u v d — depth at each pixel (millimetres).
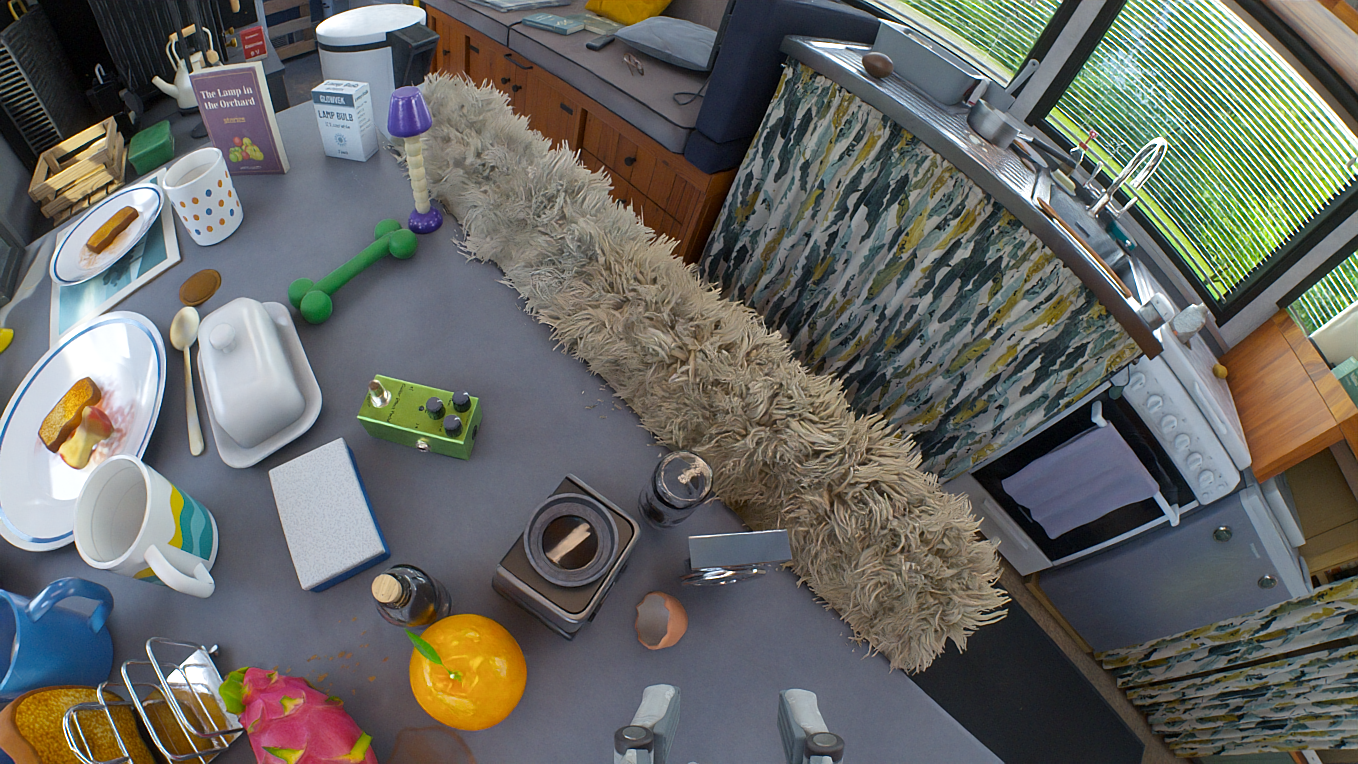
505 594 282
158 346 278
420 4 1728
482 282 451
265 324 305
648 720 119
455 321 417
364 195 478
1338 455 402
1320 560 462
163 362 273
